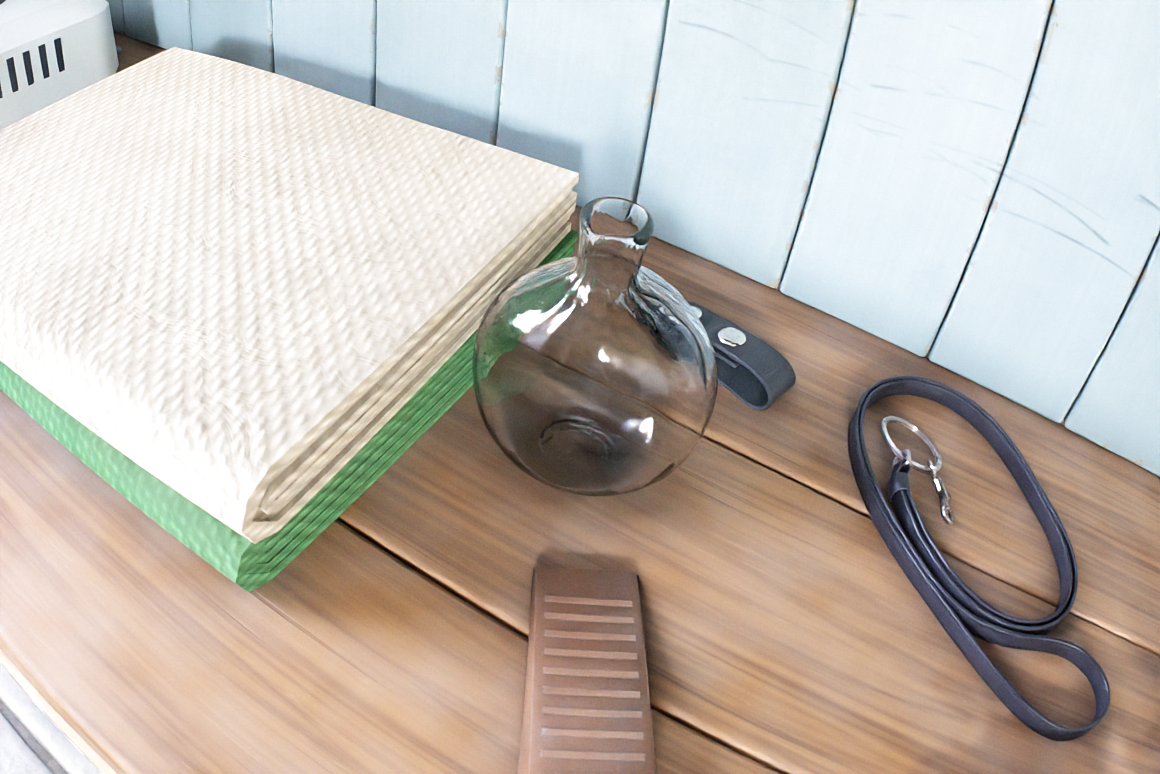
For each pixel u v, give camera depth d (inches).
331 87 24.56
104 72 25.09
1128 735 8.57
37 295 13.47
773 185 17.45
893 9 13.96
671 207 19.40
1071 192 12.86
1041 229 13.61
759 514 13.54
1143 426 13.12
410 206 15.88
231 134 17.94
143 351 12.46
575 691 10.20
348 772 9.93
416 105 22.90
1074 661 10.02
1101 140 12.00
